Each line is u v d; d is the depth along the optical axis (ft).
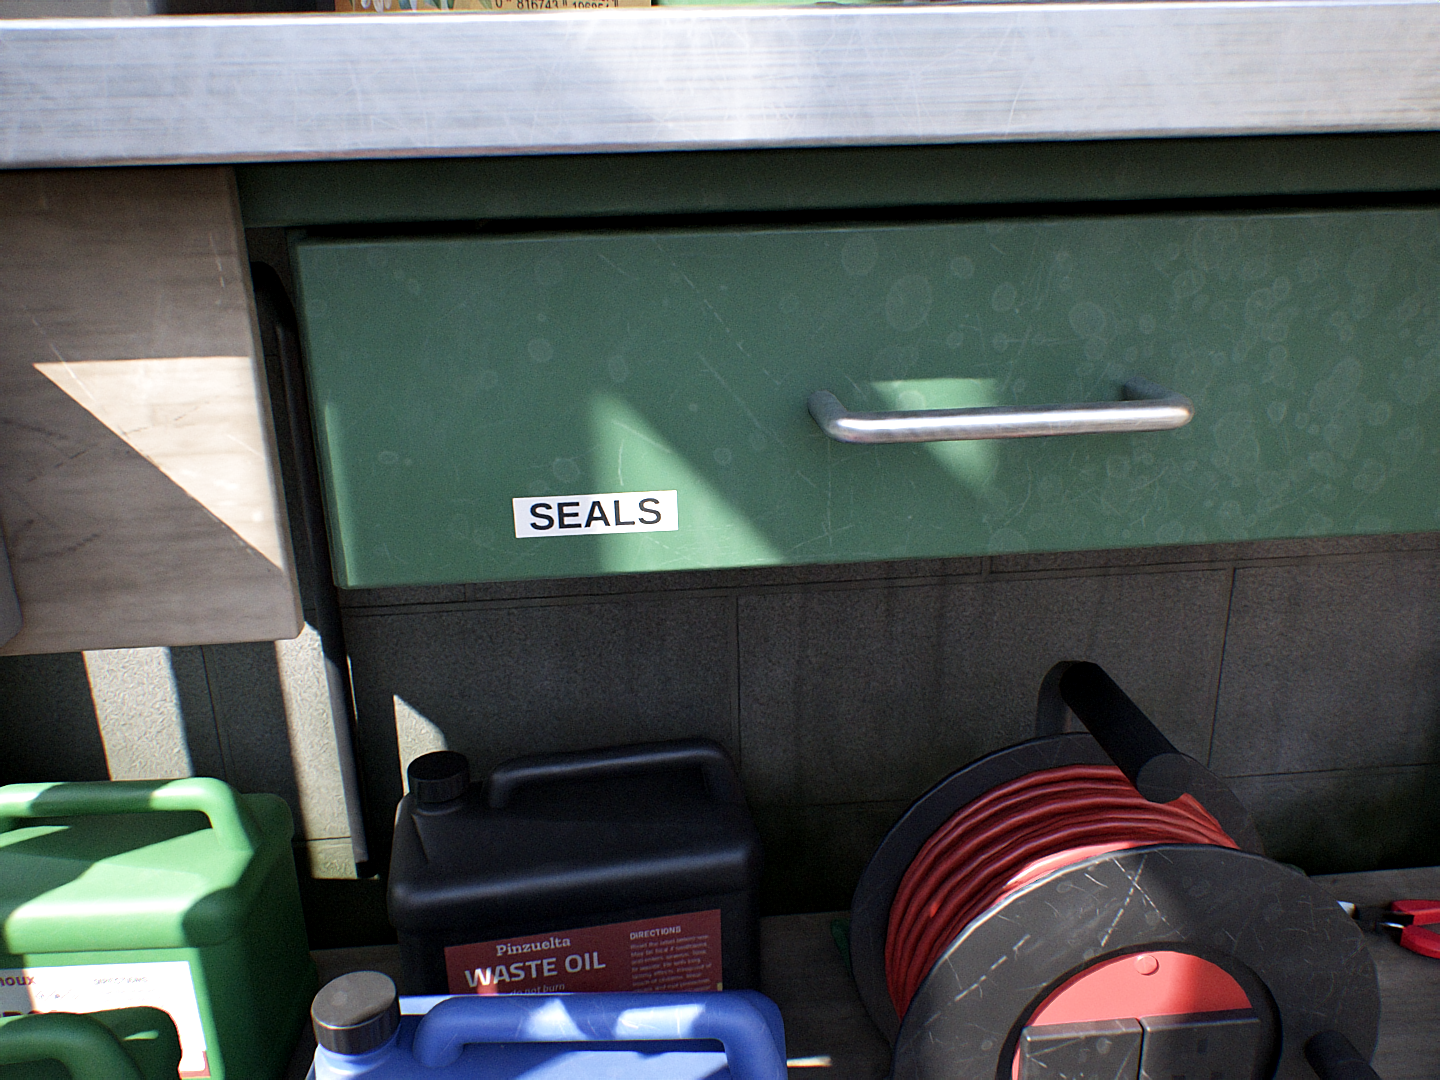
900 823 2.366
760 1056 2.005
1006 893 2.091
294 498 3.122
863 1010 3.059
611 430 1.277
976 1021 2.051
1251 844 2.456
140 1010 2.251
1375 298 1.302
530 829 2.737
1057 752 2.340
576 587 3.275
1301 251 1.277
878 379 1.284
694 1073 2.048
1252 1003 2.123
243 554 1.248
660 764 2.833
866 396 1.289
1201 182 1.249
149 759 3.338
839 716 3.482
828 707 3.469
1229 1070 2.128
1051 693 2.390
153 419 1.193
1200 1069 2.122
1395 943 3.255
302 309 1.209
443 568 1.314
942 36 1.019
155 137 0.992
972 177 1.227
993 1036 2.064
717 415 1.282
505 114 1.009
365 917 3.573
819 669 3.424
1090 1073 2.103
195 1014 2.678
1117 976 2.076
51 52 0.964
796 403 1.285
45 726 3.277
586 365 1.252
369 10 1.457
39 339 1.157
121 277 1.145
